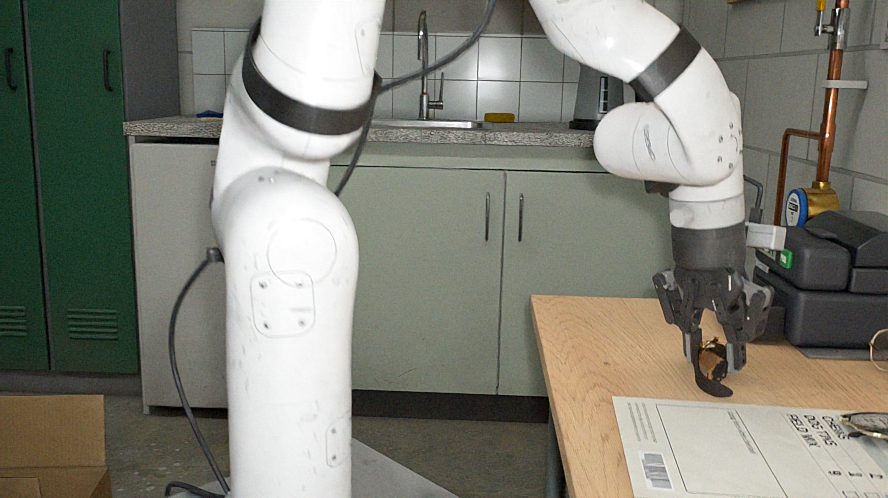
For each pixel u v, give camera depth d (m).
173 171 2.391
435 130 2.347
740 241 0.851
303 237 0.567
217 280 2.451
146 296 2.471
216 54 2.935
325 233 0.575
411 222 2.419
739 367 0.887
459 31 2.893
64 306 2.664
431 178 2.391
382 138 2.358
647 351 0.988
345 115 0.574
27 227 2.617
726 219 0.836
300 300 0.580
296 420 0.602
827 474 0.681
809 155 1.714
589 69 2.499
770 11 1.974
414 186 2.397
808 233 1.069
